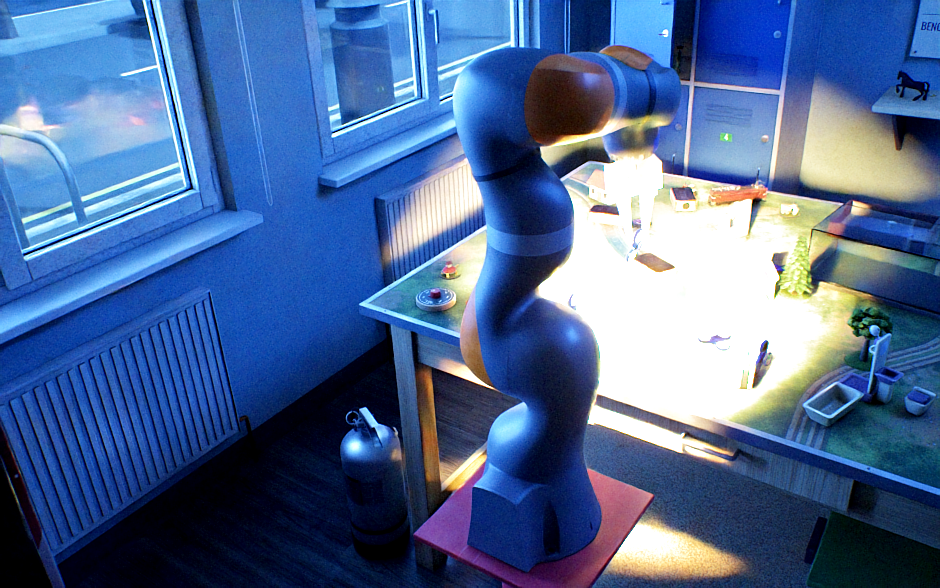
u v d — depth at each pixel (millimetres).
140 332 2460
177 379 2606
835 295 2012
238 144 2648
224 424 2815
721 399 1667
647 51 3613
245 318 2849
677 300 2033
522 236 1219
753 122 3558
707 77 3595
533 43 3978
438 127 3413
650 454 2571
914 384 1677
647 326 1932
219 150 2631
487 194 1226
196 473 2830
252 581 2507
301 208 2941
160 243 2514
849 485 1539
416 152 3395
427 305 2047
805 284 1979
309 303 3091
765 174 3620
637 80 1360
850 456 1496
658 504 2376
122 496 2541
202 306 2626
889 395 1620
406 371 2182
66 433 2333
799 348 1816
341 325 3270
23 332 2121
